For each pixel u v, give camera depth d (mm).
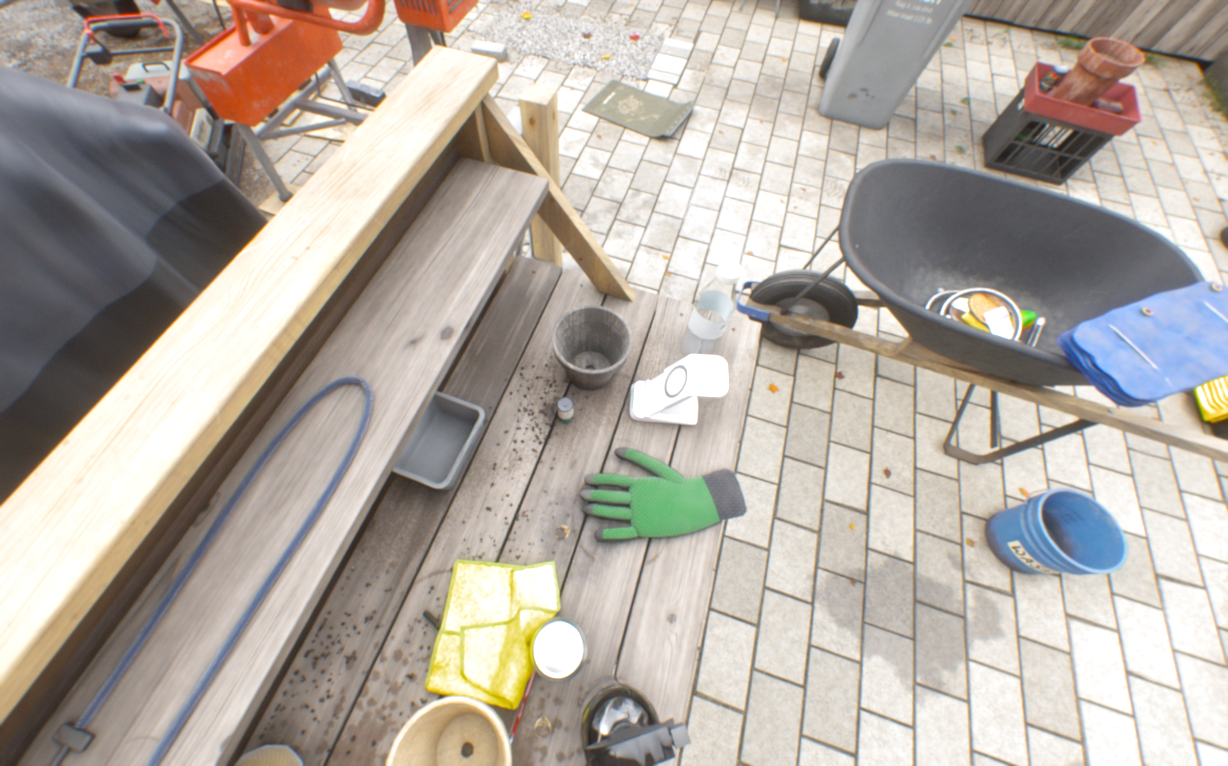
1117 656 1460
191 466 366
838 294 1624
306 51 2007
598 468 744
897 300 1217
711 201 2367
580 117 2653
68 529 326
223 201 1249
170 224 1200
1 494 964
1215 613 1531
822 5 3153
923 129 2716
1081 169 2598
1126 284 1424
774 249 2227
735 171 2486
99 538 324
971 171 1473
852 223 1359
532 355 839
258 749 531
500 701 588
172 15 2995
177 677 388
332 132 2483
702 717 1348
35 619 300
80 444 355
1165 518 1675
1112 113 2281
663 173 2455
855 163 2556
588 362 827
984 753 1335
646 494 702
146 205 1137
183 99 2068
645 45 3016
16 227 887
